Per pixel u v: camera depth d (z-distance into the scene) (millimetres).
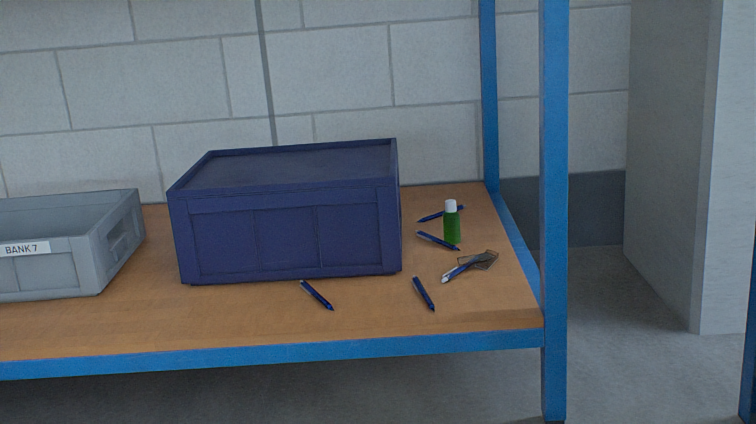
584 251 1852
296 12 1701
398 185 1505
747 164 1302
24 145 1811
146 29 1718
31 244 1269
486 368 1357
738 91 1261
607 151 1799
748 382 1120
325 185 1244
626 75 1739
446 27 1708
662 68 1470
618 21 1699
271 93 1762
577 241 1875
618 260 1782
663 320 1480
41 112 1784
